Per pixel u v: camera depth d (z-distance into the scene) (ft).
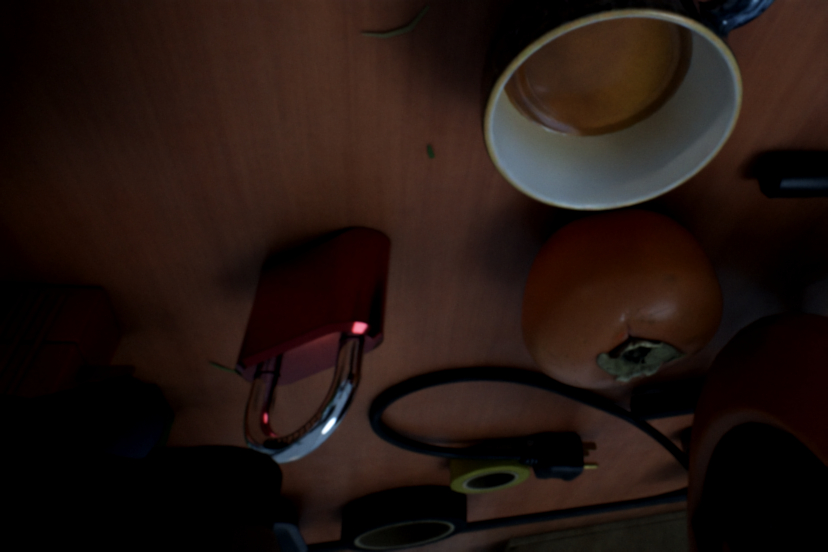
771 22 0.622
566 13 0.378
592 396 1.295
